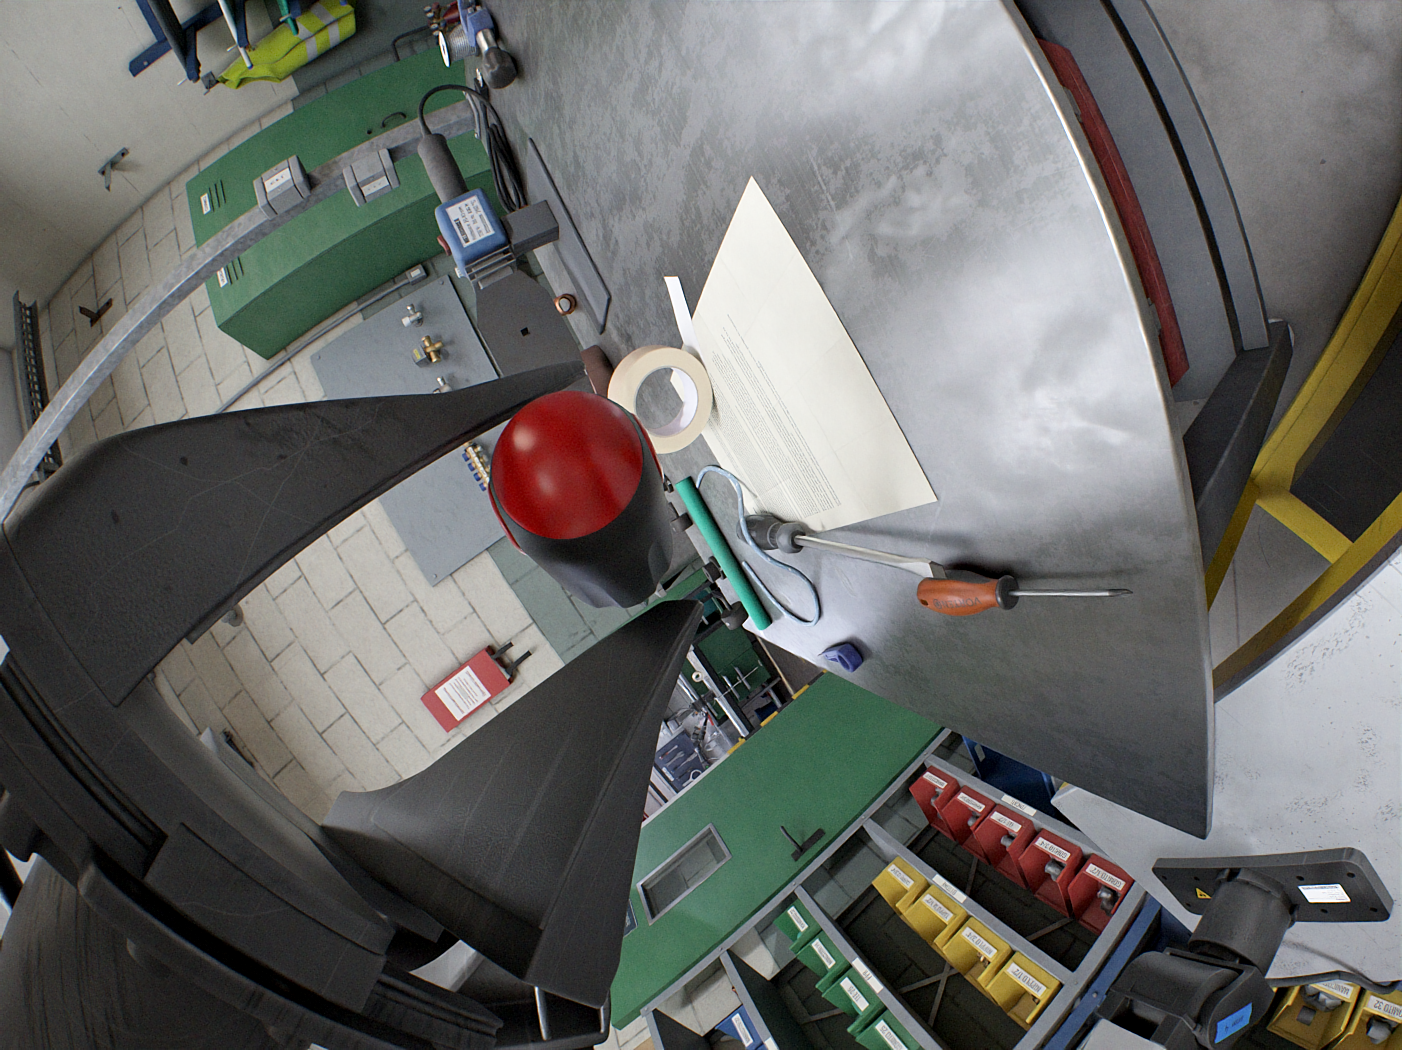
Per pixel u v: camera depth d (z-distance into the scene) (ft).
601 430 0.192
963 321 0.622
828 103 0.537
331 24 2.502
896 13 0.385
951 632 1.121
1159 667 0.678
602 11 0.671
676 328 1.335
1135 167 1.625
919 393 0.771
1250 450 1.309
